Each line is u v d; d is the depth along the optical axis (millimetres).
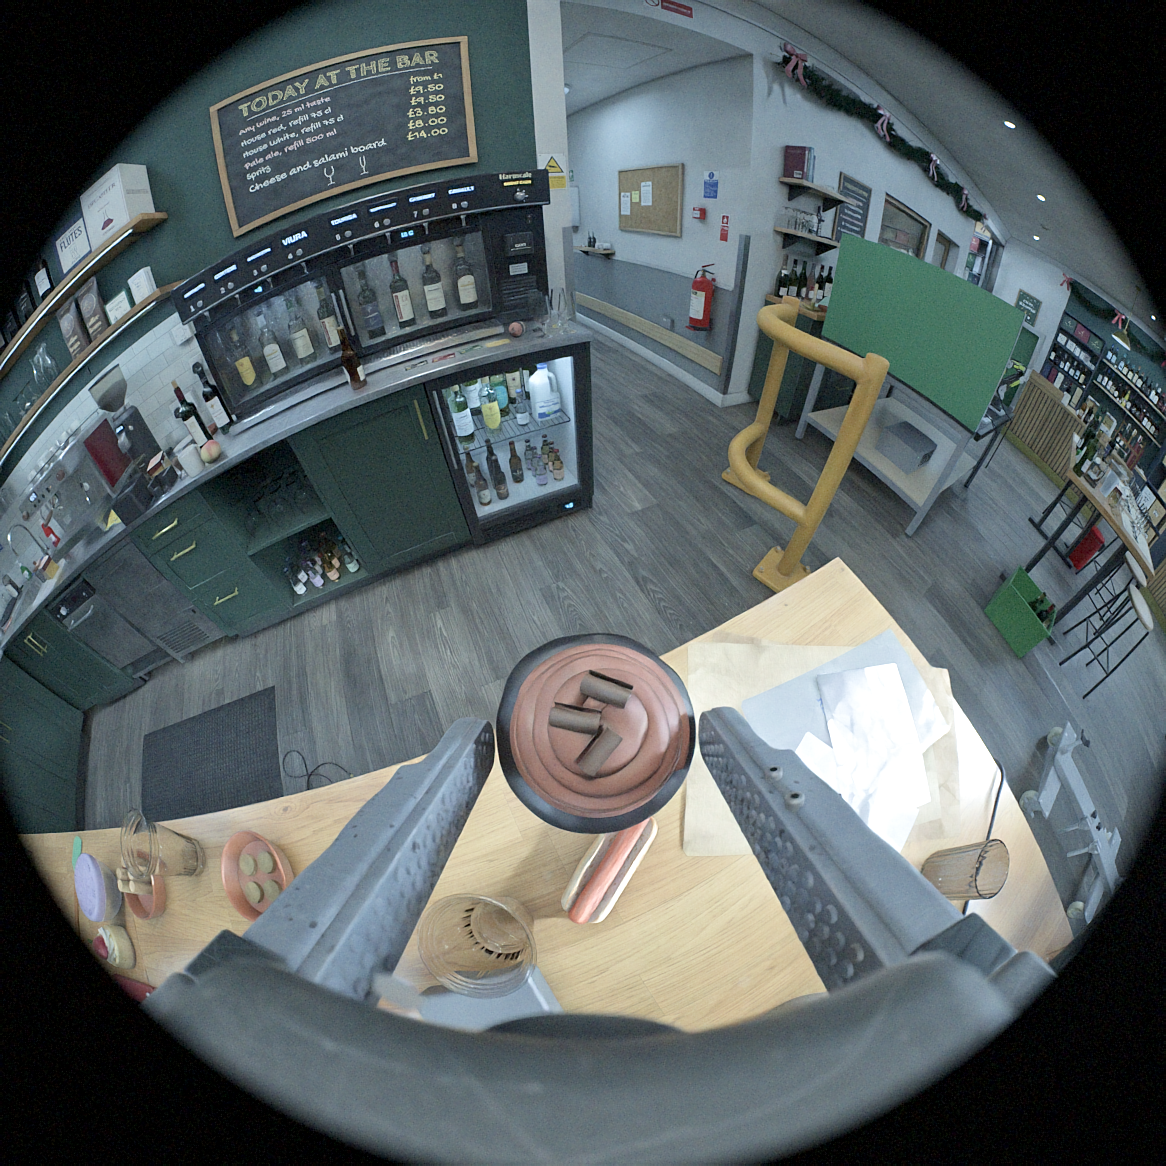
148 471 840
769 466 2208
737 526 1887
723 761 87
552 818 99
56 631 677
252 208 699
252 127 418
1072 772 604
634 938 252
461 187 841
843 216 1668
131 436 830
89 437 659
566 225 1387
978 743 313
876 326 1452
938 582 1593
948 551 1729
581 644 125
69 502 662
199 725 1183
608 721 93
